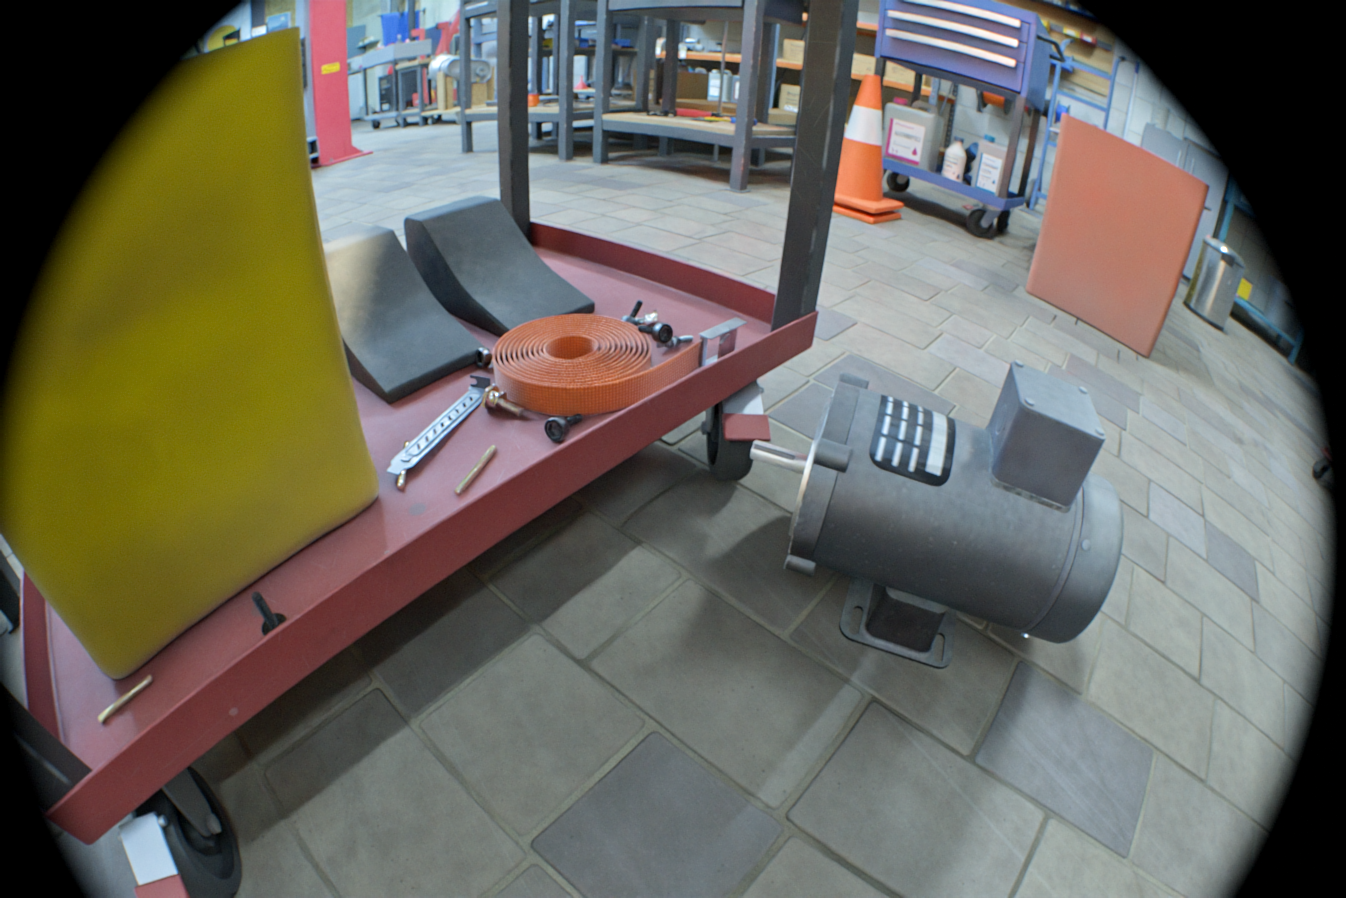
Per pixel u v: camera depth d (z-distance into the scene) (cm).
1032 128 147.5
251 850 30.1
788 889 32.3
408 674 42.0
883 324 91.7
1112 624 47.8
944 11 114.4
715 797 36.9
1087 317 112.2
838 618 47.9
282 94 17.1
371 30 612.8
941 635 46.8
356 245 46.7
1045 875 31.2
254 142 17.7
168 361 20.5
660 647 45.3
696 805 36.4
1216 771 34.6
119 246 14.9
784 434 66.1
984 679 43.6
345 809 33.8
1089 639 46.6
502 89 55.7
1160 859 30.1
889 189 200.7
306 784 34.6
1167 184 77.4
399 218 136.0
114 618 22.1
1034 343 96.5
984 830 34.4
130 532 21.4
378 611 29.0
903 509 38.9
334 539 33.3
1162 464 70.9
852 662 44.8
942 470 38.2
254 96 16.1
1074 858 31.7
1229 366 125.3
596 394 42.0
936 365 82.7
